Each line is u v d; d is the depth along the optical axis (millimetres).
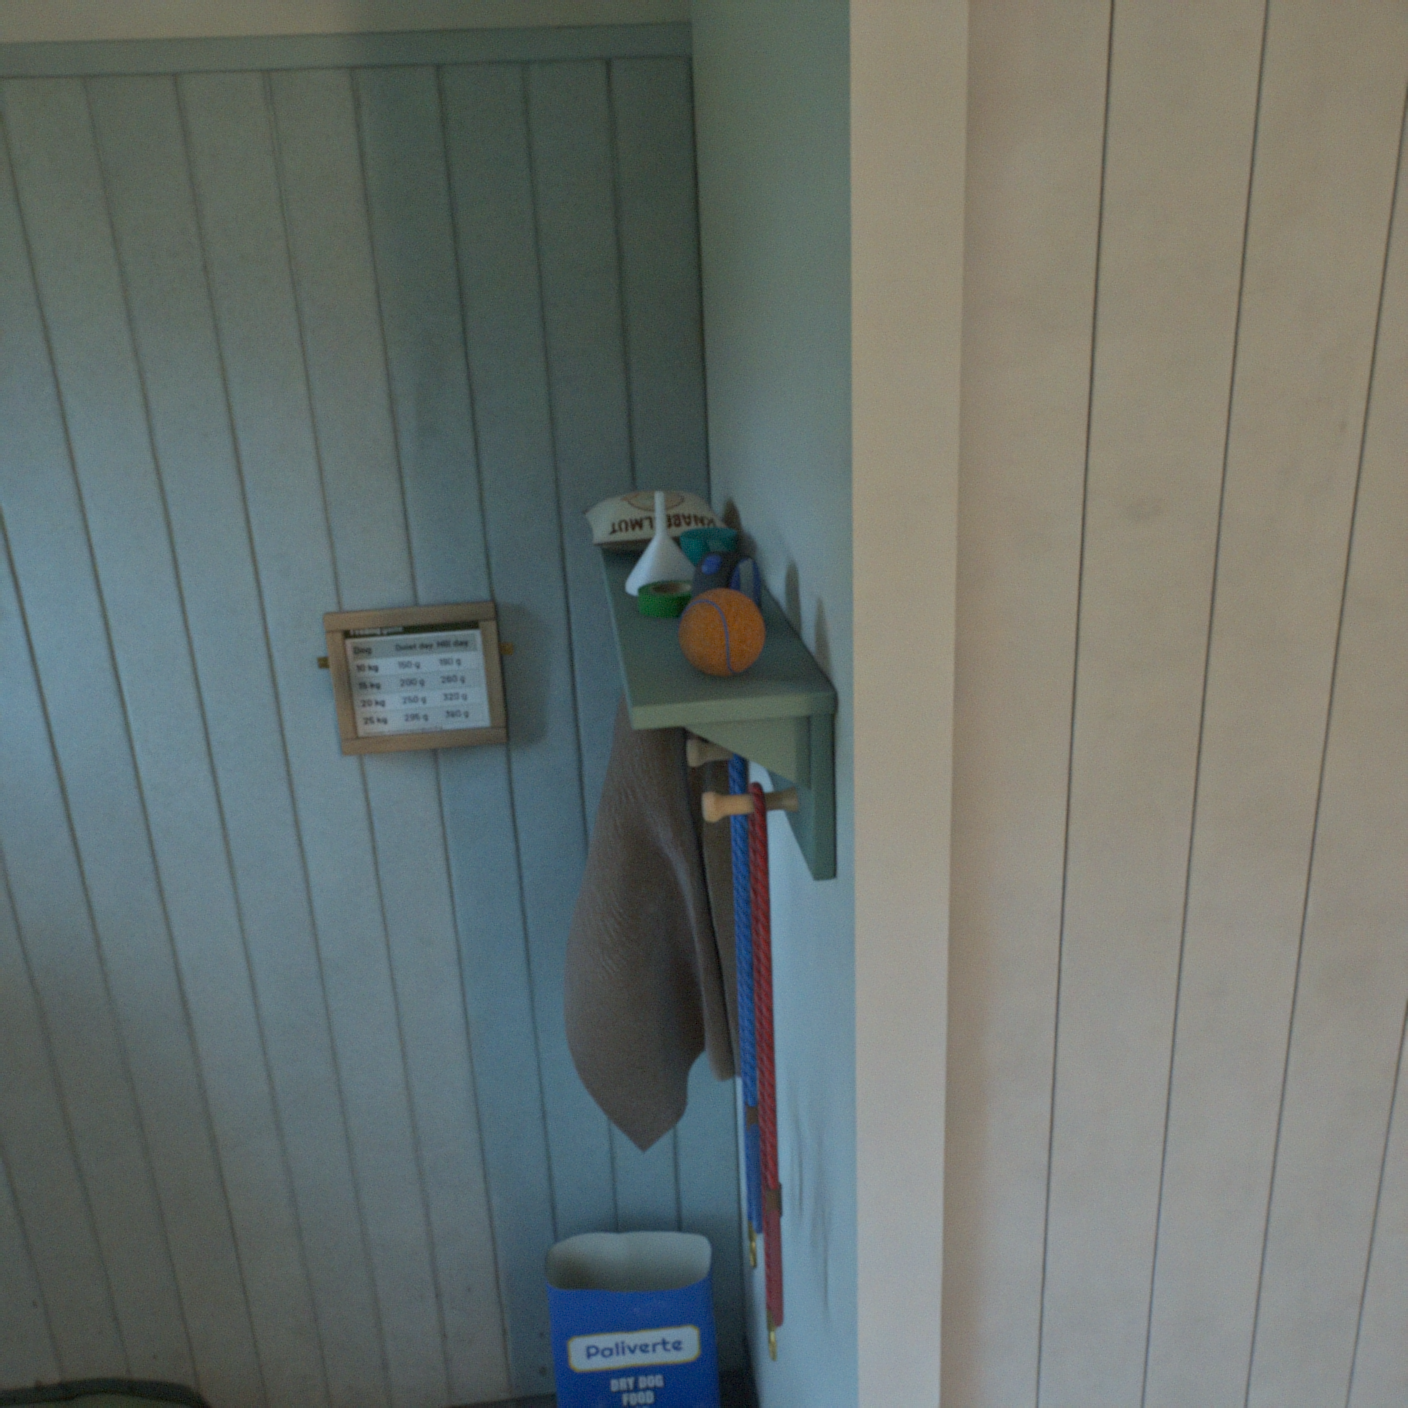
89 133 1432
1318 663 957
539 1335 2039
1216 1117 1083
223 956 1770
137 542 1579
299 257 1495
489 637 1645
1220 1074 1069
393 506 1598
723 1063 1557
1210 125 825
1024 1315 1131
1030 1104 1058
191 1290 1940
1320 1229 1135
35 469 1539
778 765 964
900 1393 1094
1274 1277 1148
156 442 1545
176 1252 1915
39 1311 1922
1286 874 1013
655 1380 1853
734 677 976
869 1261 1044
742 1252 2035
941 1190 1029
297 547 1602
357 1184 1916
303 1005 1807
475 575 1637
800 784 971
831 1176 1135
